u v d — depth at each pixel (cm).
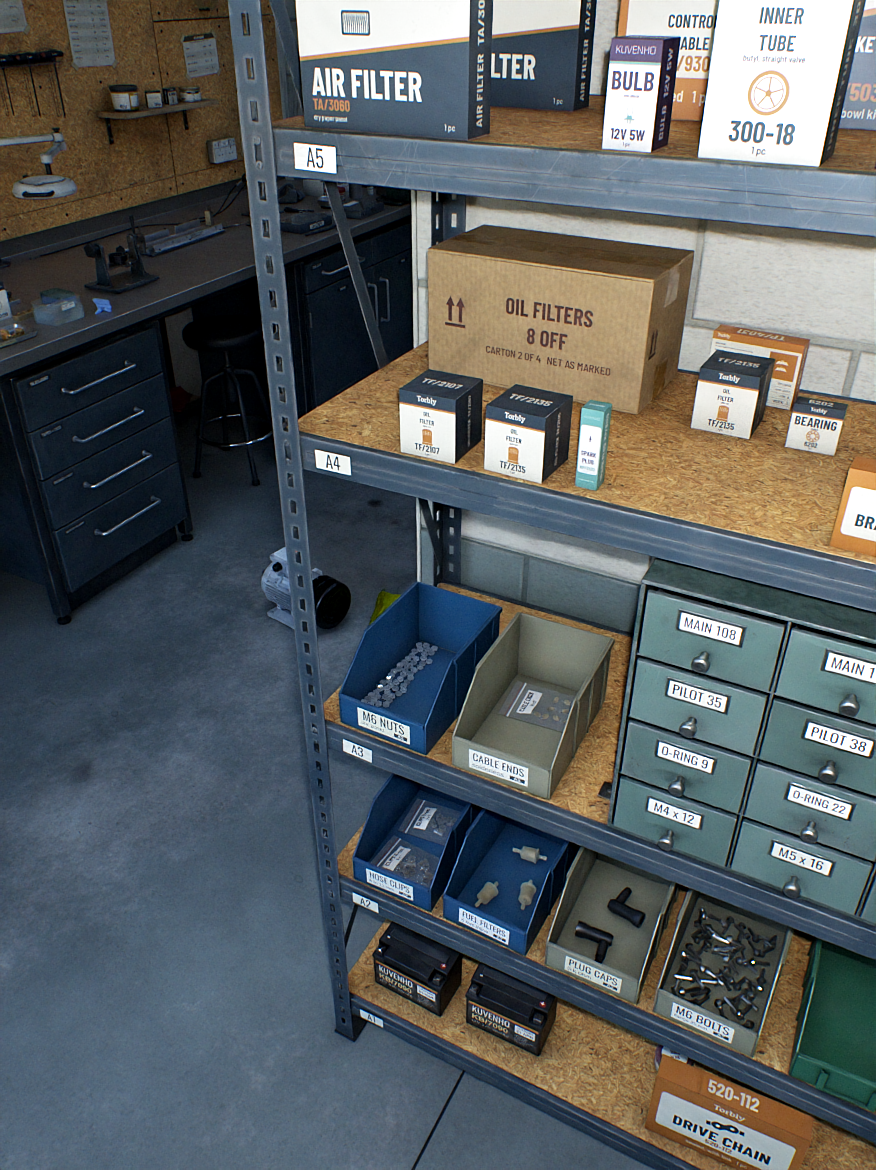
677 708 107.8
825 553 90.8
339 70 91.2
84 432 285.9
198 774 246.0
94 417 287.9
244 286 381.6
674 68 81.4
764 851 112.1
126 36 358.9
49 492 279.9
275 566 294.8
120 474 298.5
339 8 88.2
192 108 378.1
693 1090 147.3
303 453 115.3
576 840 126.2
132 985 194.8
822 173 74.4
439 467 106.8
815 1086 128.8
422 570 178.8
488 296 121.8
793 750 103.1
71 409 279.2
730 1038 133.1
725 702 104.0
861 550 90.6
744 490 101.9
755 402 110.5
